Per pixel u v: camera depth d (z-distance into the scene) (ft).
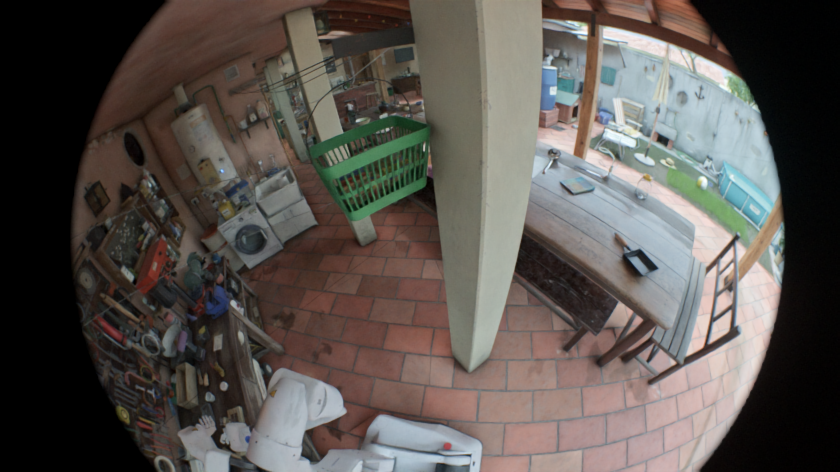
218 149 5.726
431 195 7.377
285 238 8.758
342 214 9.782
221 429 2.180
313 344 5.873
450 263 2.758
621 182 5.178
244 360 3.537
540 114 13.989
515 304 6.119
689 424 2.448
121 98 1.447
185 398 2.374
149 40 0.855
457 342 4.354
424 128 1.629
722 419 1.847
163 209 4.583
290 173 8.873
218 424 2.230
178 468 1.220
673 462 1.971
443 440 3.143
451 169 1.825
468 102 1.303
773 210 2.048
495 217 1.915
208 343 3.311
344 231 8.996
